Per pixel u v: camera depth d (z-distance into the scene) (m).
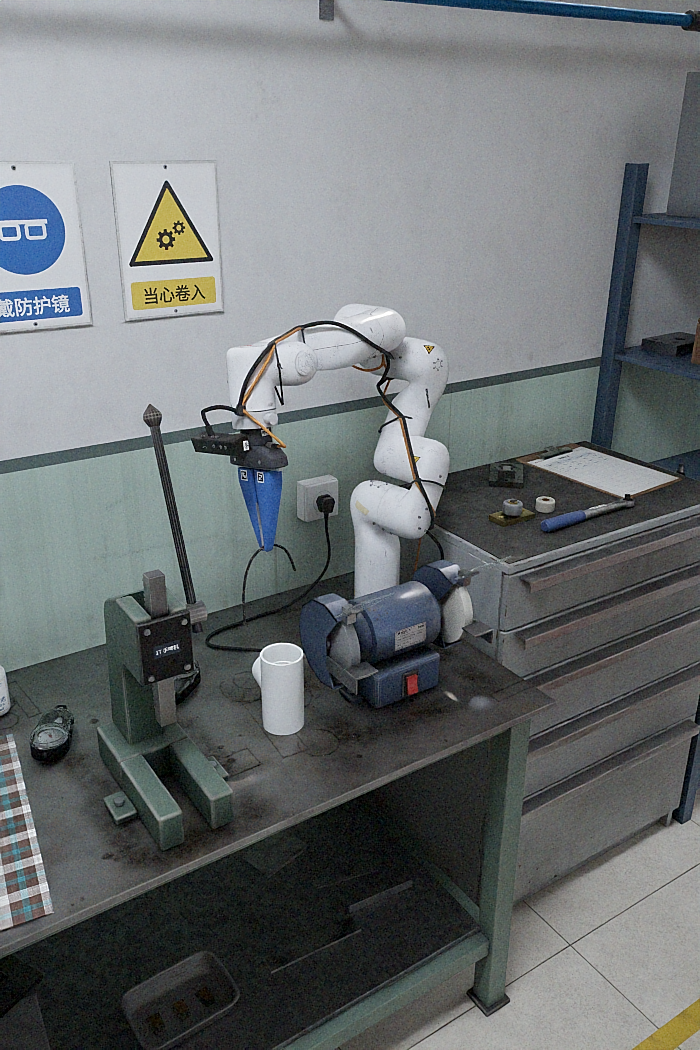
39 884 1.289
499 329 2.205
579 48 2.054
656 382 2.608
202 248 1.712
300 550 2.093
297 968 1.864
